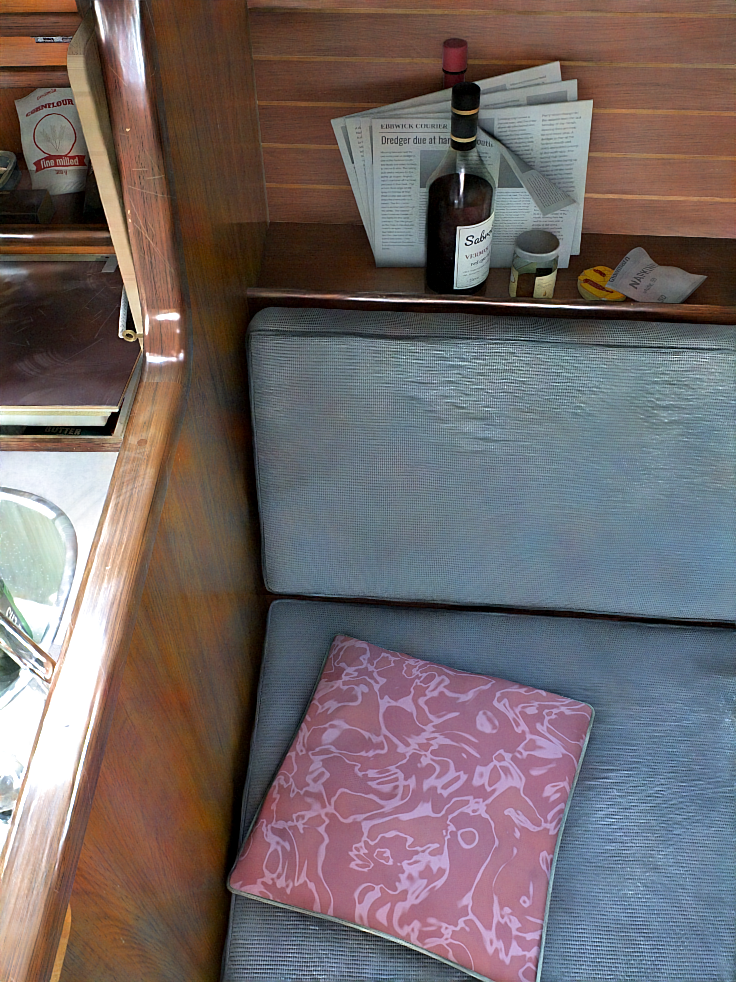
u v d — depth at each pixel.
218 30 1.067
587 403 1.176
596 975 1.060
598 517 1.263
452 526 1.305
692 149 1.308
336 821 1.105
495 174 1.244
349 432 1.238
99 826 0.681
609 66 1.246
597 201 1.373
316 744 1.187
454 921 1.039
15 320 1.099
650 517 1.258
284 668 1.337
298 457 1.270
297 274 1.360
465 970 1.042
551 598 1.361
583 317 1.234
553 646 1.349
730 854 1.145
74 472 0.976
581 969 1.064
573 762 1.179
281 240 1.419
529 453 1.226
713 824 1.170
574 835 1.166
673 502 1.242
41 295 1.142
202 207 0.995
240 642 1.249
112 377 1.005
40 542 0.994
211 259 1.042
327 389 1.205
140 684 0.782
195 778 0.990
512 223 1.299
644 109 1.279
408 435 1.232
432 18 1.229
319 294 1.252
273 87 1.311
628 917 1.099
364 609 1.408
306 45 1.268
